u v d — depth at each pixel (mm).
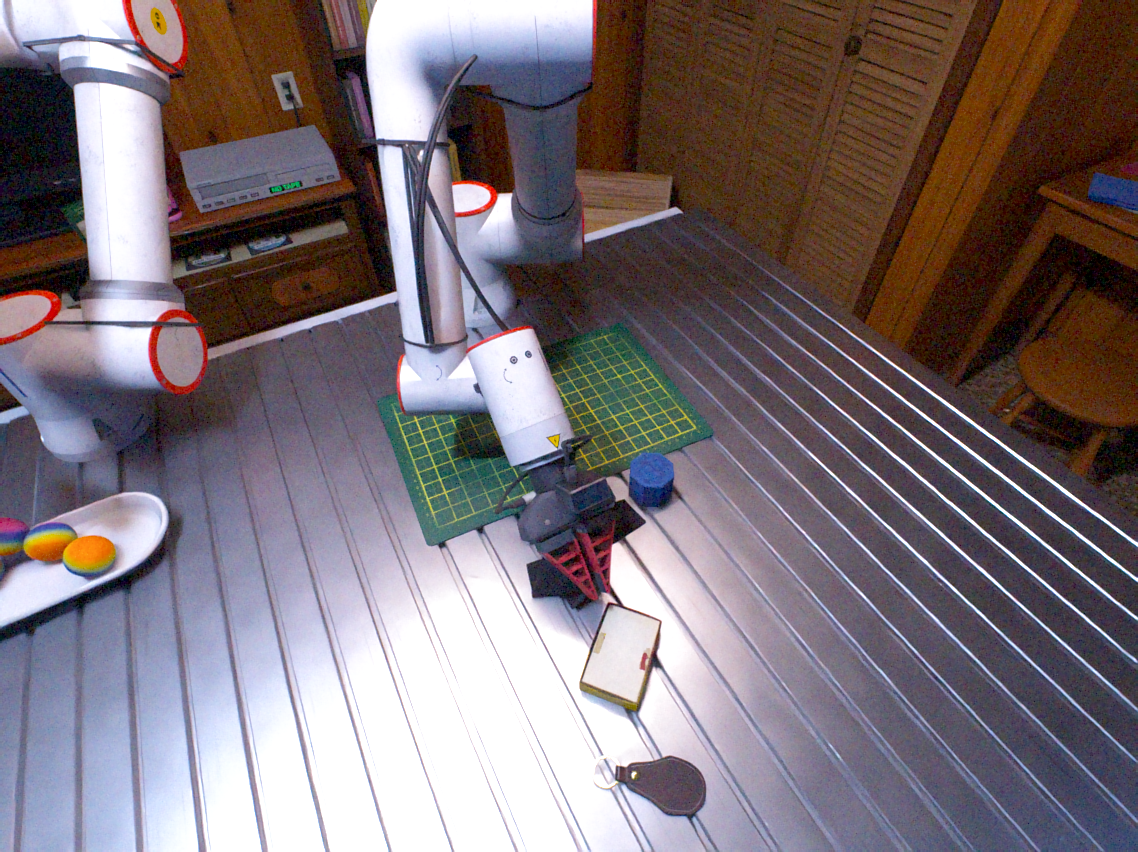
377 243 2327
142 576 761
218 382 1002
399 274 689
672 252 1260
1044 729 634
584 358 1032
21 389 800
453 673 678
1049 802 596
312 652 694
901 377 998
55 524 749
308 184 1933
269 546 790
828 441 905
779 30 1947
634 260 1241
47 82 1602
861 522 808
